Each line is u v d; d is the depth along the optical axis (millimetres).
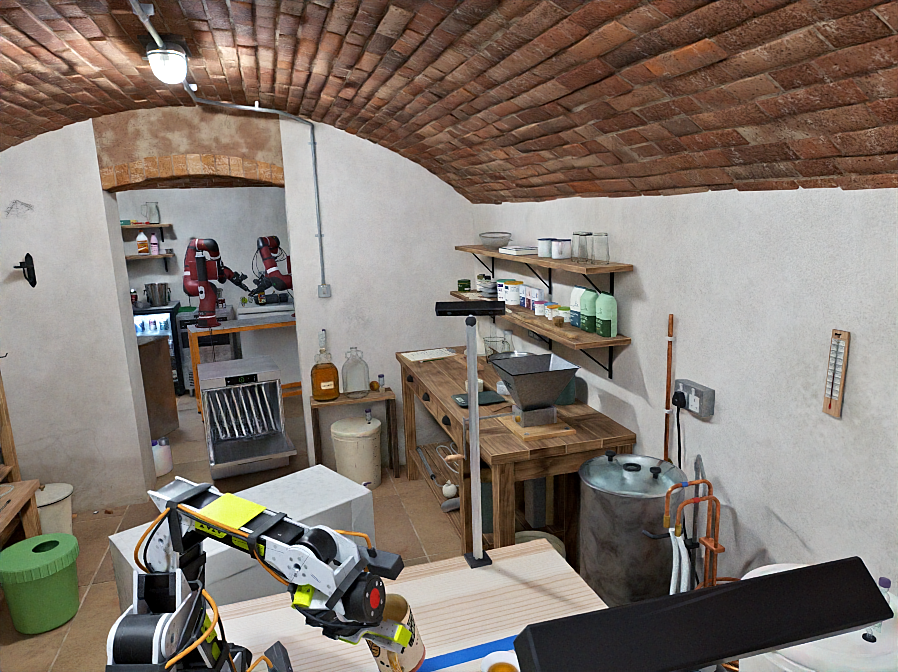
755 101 1384
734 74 1326
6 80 2388
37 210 3441
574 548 3003
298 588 894
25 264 3380
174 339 6043
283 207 6634
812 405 1607
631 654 254
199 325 5350
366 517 2201
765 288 1725
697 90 1470
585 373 2796
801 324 1617
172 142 3563
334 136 3800
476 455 1598
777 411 1723
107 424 3748
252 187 6512
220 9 1887
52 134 3394
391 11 1678
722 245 1873
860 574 290
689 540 1899
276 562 886
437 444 4109
